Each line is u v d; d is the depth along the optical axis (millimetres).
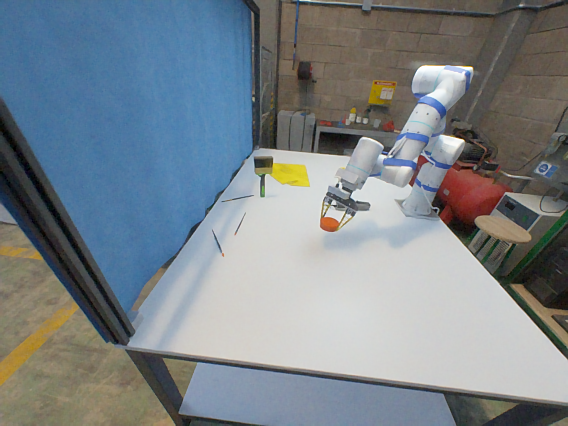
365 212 1277
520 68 2542
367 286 822
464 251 1037
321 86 3308
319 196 1406
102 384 1163
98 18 487
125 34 551
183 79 825
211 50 1028
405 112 3393
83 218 496
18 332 1349
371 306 751
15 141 320
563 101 2077
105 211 562
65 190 448
